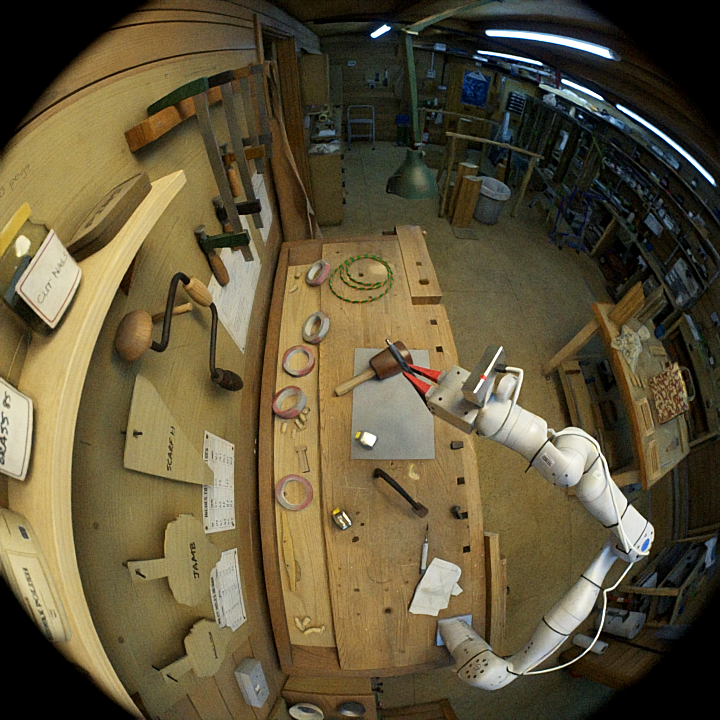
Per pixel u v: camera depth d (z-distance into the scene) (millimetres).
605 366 1606
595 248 2488
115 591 132
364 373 855
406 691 817
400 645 507
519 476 1546
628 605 714
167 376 378
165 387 369
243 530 607
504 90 2550
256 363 903
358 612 570
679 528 981
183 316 432
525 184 2340
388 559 652
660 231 1401
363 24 1272
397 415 841
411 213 2688
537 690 575
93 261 141
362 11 751
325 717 303
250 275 797
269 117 789
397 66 2435
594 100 1456
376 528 695
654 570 793
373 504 727
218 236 467
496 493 1507
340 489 746
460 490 741
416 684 851
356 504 727
